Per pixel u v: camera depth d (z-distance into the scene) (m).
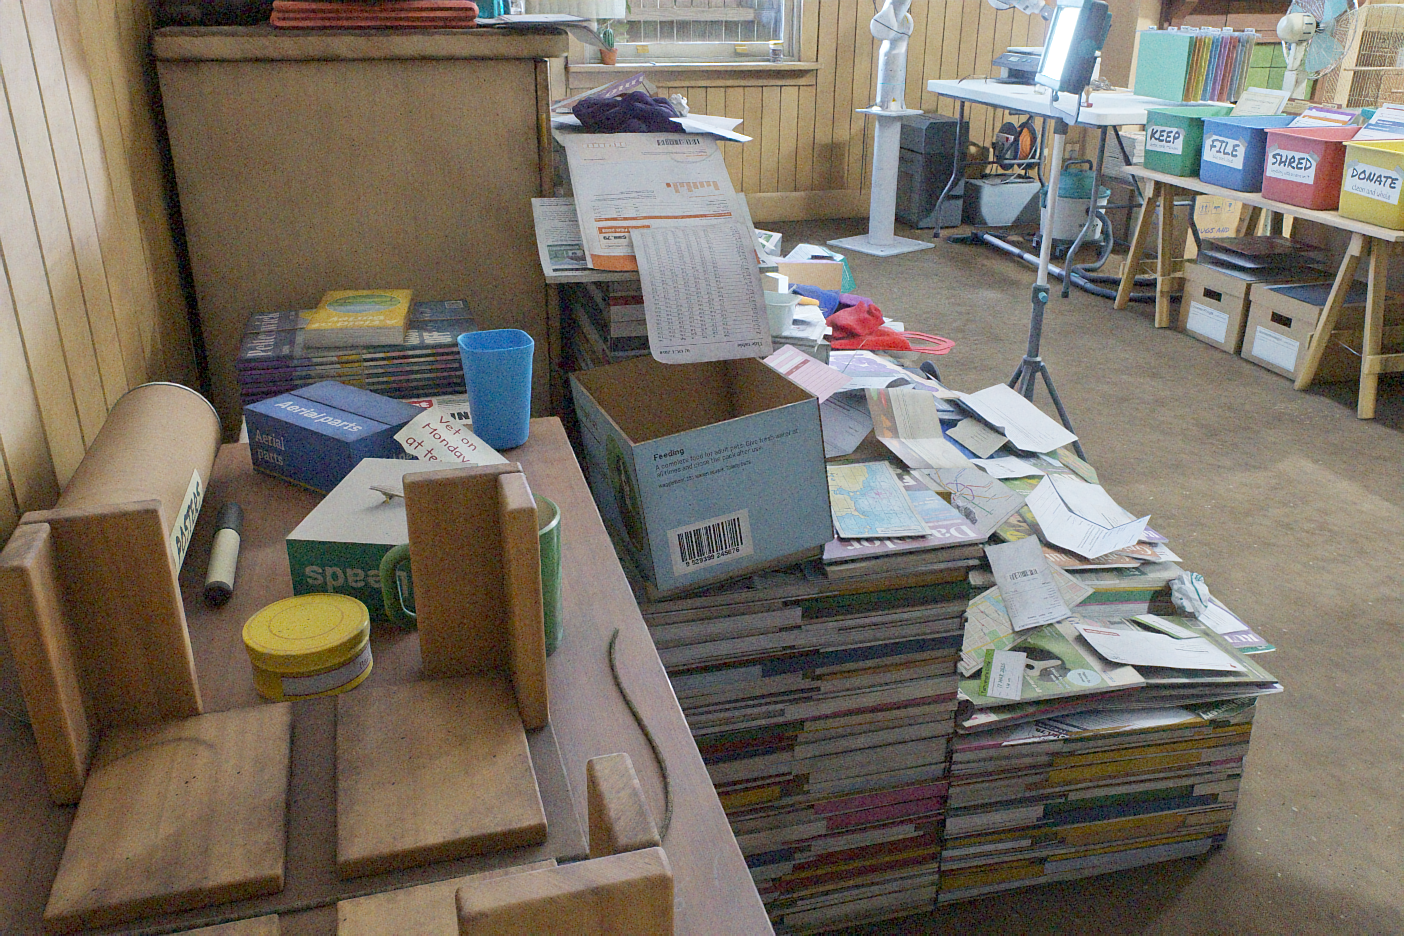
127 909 0.508
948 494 1.665
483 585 0.657
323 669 0.683
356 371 1.336
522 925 0.340
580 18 1.505
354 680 0.702
